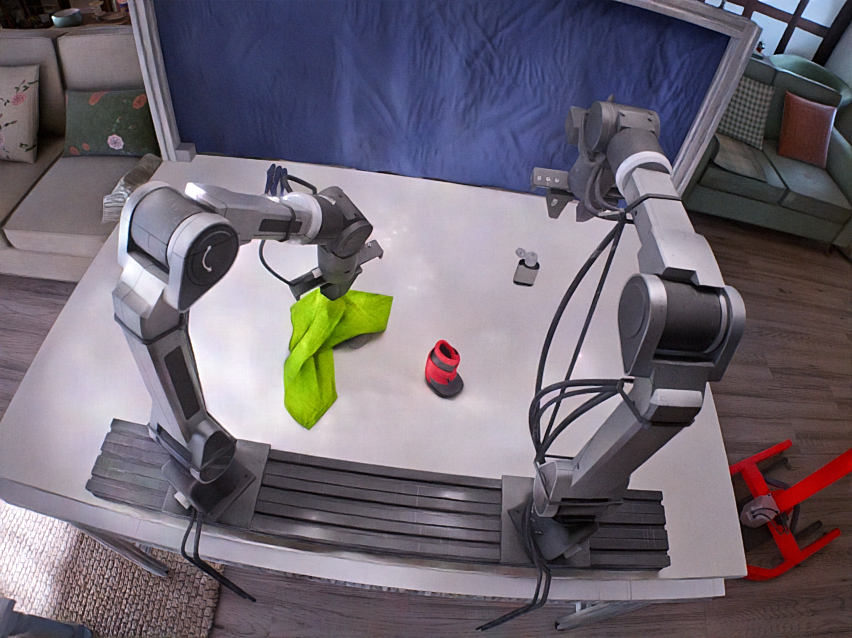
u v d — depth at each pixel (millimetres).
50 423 708
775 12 3323
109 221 1629
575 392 474
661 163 458
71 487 652
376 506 681
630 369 391
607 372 915
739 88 2470
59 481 653
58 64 1711
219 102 1078
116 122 1756
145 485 641
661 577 682
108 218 1628
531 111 1055
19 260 1700
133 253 397
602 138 516
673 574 686
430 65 993
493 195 1206
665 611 1433
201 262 379
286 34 949
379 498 682
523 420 833
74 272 1748
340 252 622
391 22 928
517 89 1022
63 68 1717
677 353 411
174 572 1334
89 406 740
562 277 1057
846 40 3307
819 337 2327
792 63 3423
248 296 926
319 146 1167
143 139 1810
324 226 547
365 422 797
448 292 991
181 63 1001
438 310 959
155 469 658
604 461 470
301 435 768
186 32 943
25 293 1896
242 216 423
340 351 875
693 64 918
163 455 674
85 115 1740
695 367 389
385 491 690
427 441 789
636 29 881
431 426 806
